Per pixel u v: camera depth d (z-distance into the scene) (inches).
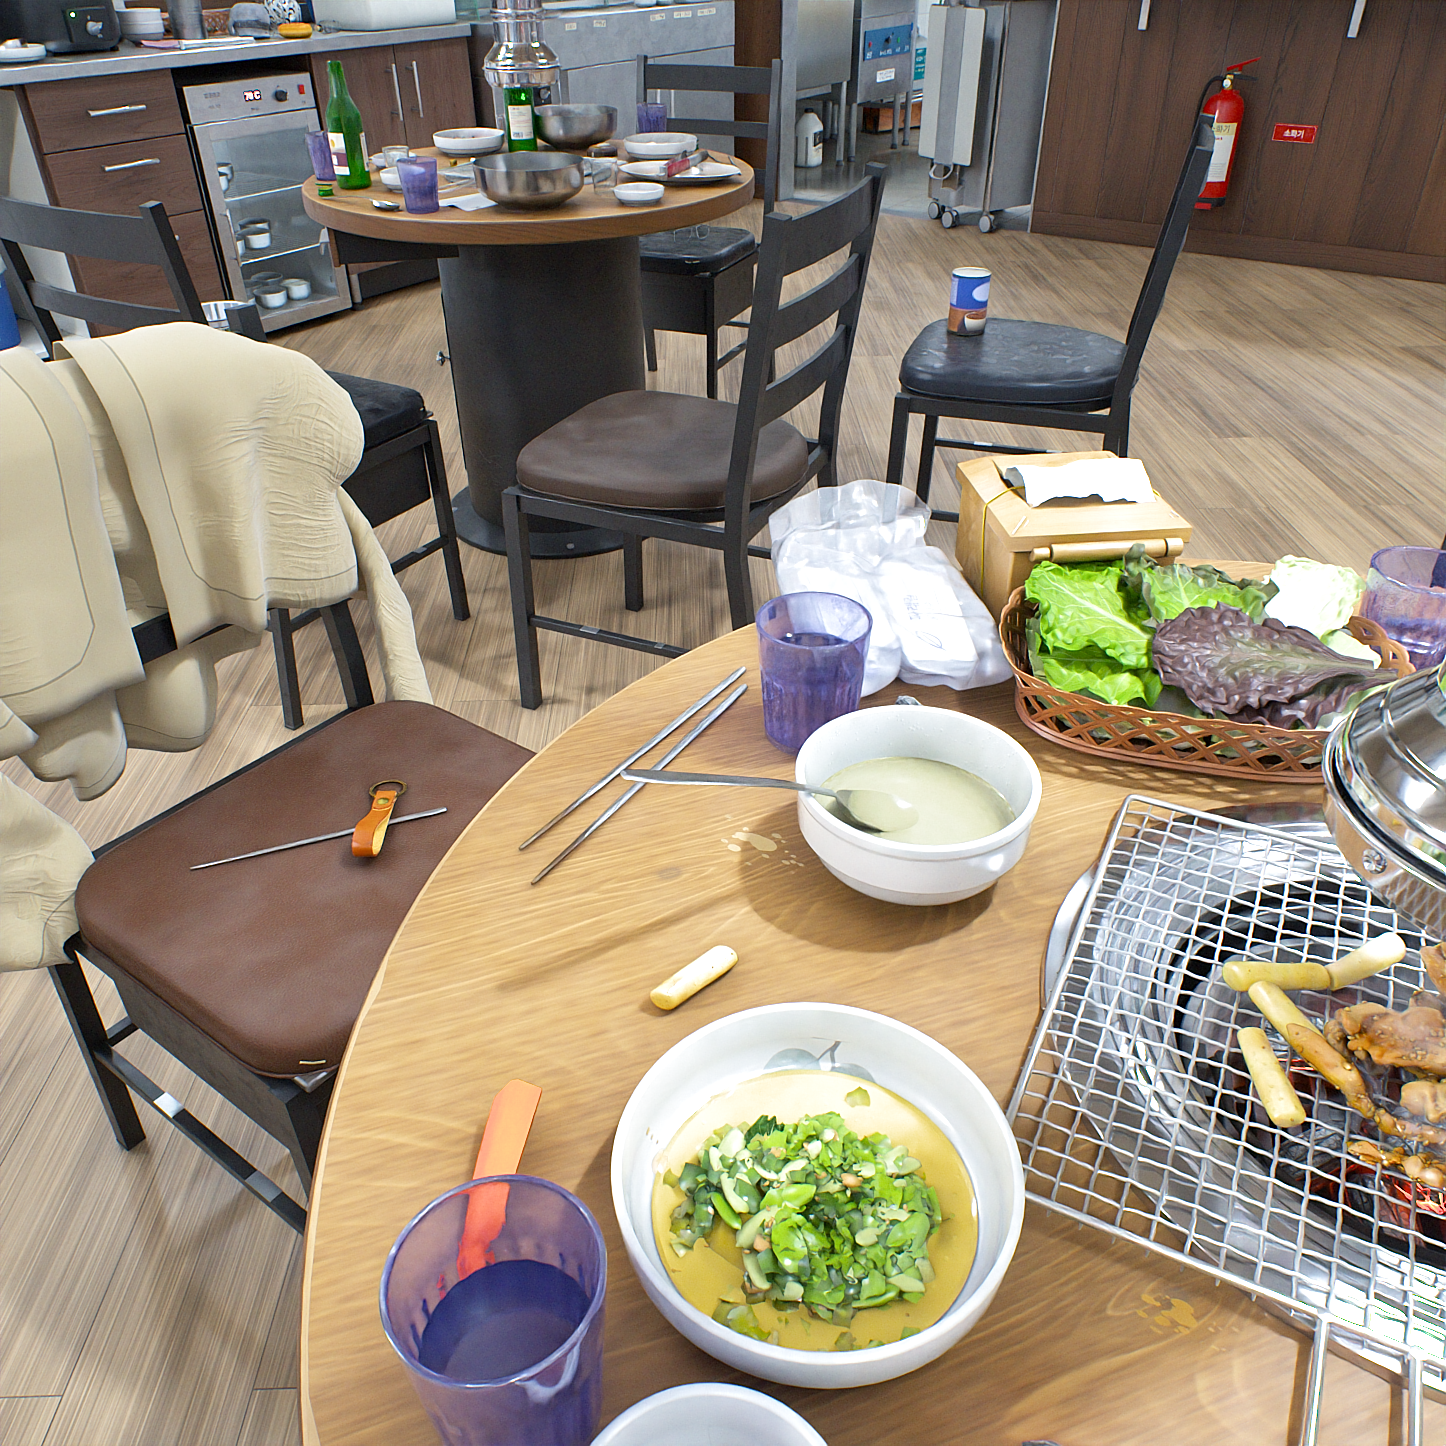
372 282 170.67
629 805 27.25
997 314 162.40
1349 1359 16.67
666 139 101.43
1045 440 123.59
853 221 66.23
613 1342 17.00
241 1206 50.88
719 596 95.99
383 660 52.35
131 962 38.81
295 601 48.83
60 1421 43.65
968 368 86.30
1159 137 185.55
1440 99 163.73
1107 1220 18.51
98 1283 48.06
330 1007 36.26
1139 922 23.32
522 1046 21.47
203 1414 43.81
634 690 31.29
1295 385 137.10
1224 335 153.42
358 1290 17.68
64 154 127.69
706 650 32.96
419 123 164.09
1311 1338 16.93
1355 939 25.28
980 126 196.90
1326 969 21.65
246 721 81.66
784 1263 17.06
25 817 40.24
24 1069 57.07
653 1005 22.24
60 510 40.45
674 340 153.87
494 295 92.00
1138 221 193.03
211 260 145.27
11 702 40.93
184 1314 46.96
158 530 43.81
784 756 28.78
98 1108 55.15
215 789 45.83
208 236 143.98
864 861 22.85
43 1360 45.51
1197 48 177.09
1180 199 74.45
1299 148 175.74
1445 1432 15.89
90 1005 47.64
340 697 84.07
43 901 41.93
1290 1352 16.79
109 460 41.77
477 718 81.70
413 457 84.43
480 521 105.32
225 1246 49.35
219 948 38.33
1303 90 172.11
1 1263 48.82
